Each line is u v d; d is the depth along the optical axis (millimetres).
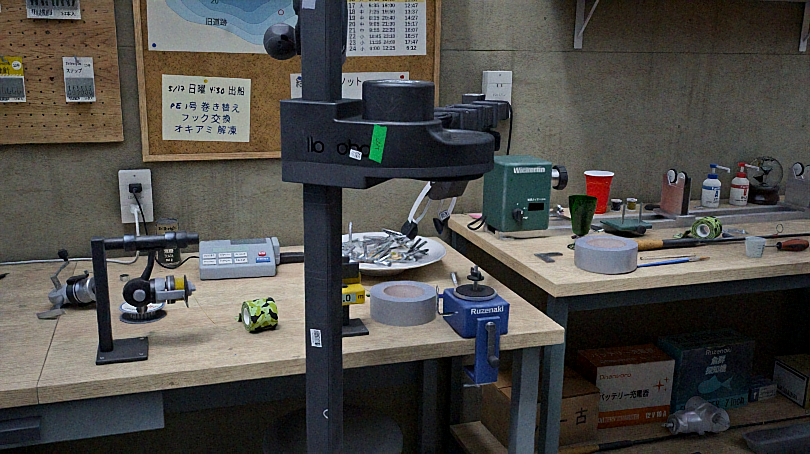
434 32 1931
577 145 2146
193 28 1756
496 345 1379
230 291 1604
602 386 2125
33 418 1185
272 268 1699
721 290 1664
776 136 2349
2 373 1204
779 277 1705
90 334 1364
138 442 1960
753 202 2259
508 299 1584
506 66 2026
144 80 1747
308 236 936
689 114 2235
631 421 2176
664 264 1633
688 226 1974
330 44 876
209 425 2007
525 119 2079
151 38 1733
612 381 2129
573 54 2077
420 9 1905
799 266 1676
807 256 1720
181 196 1849
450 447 2182
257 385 1966
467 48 1982
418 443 2138
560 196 2168
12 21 1634
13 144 1711
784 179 2397
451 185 1519
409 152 859
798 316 2476
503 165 1765
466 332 1368
